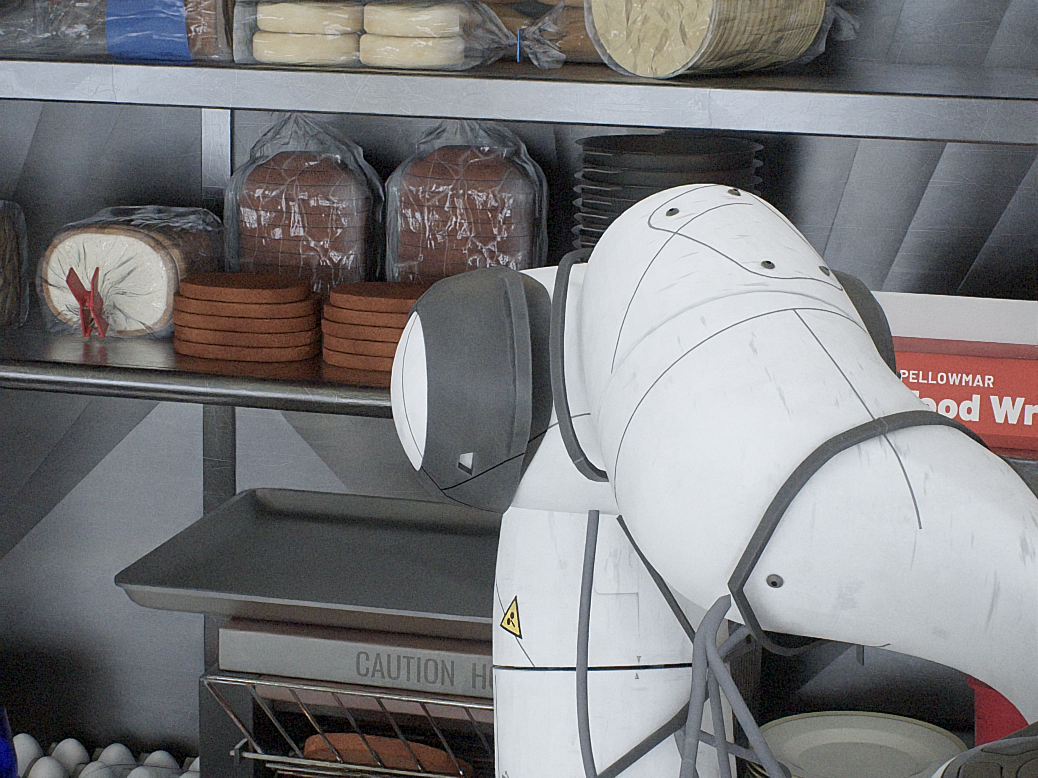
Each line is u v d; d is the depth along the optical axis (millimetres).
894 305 1918
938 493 811
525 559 1087
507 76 1899
